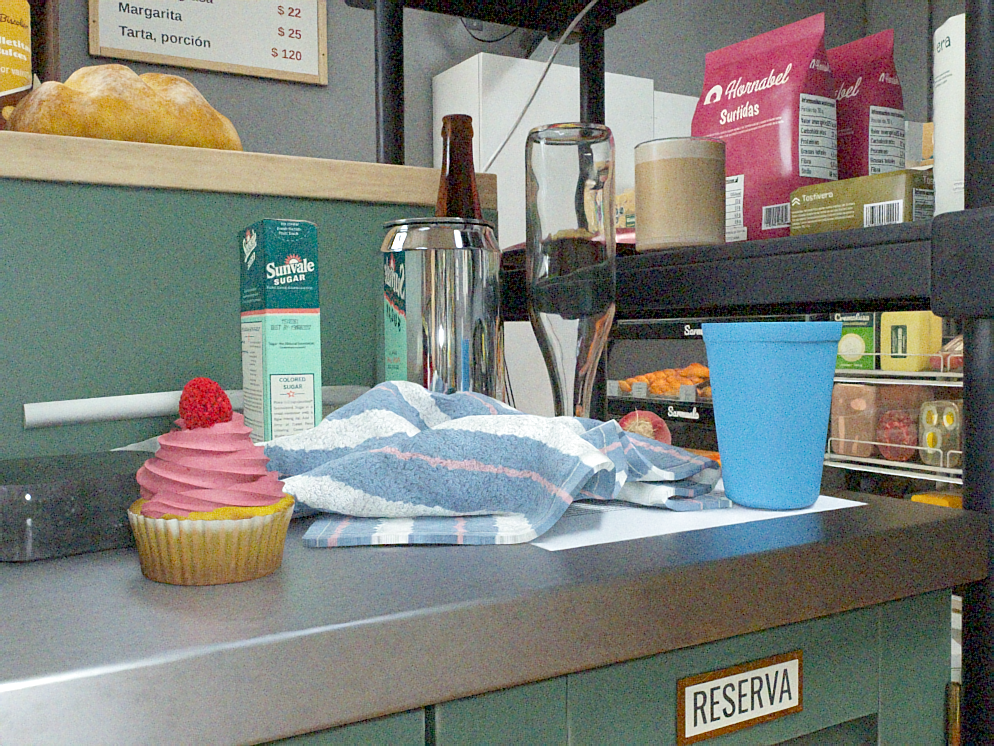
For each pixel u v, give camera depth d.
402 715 0.356
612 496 0.470
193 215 0.785
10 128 0.824
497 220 0.926
